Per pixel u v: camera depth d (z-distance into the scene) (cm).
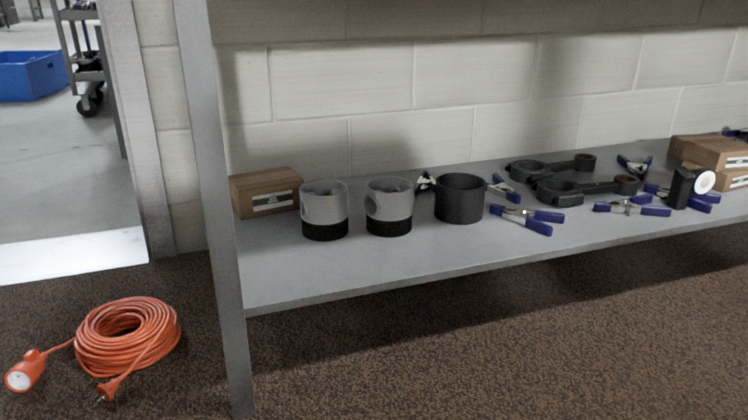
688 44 179.7
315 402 97.5
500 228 118.5
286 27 134.4
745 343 113.3
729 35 184.2
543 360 108.1
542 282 135.1
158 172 136.8
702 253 149.2
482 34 153.6
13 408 96.5
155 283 134.7
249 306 90.9
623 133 185.9
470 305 125.8
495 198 134.2
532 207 129.1
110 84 210.7
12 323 119.6
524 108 168.0
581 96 173.8
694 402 97.8
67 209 176.7
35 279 136.4
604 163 158.6
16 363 107.5
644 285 134.0
